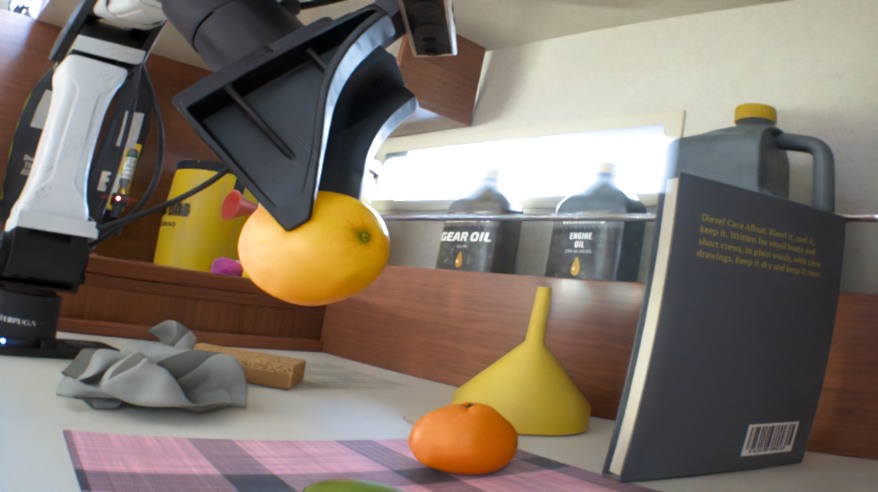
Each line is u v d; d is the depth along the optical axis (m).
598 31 1.018
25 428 0.261
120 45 0.520
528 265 0.949
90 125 0.498
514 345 0.659
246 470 0.279
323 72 0.261
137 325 0.687
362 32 0.250
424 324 0.755
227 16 0.292
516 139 1.054
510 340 0.665
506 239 0.854
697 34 0.879
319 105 0.249
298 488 0.265
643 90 0.915
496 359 0.670
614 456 0.352
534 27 1.049
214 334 0.758
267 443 0.339
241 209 1.140
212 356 0.418
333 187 0.327
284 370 0.536
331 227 0.251
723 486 0.331
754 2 0.812
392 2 0.306
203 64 1.445
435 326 0.742
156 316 0.734
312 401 0.503
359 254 0.256
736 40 0.828
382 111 0.342
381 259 0.267
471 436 0.321
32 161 1.126
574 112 0.992
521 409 0.469
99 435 0.281
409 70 1.034
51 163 0.465
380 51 0.310
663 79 0.896
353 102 0.334
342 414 0.467
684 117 0.850
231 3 0.295
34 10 1.167
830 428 0.422
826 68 0.720
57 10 1.095
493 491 0.300
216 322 0.795
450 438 0.321
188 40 0.312
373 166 1.044
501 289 0.692
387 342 0.790
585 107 0.980
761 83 0.782
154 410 0.370
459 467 0.318
